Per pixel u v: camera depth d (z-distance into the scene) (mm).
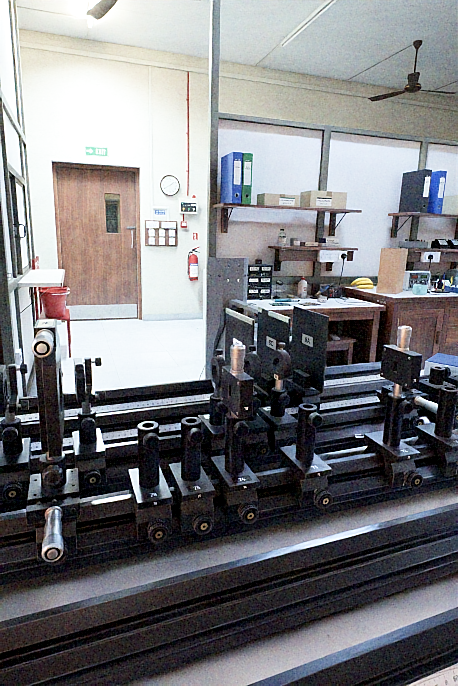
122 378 3952
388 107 7018
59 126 5602
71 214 6055
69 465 625
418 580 479
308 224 3732
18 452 596
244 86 6227
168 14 4813
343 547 462
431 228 4151
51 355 421
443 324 3552
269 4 4550
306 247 3471
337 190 3748
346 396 944
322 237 3774
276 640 445
